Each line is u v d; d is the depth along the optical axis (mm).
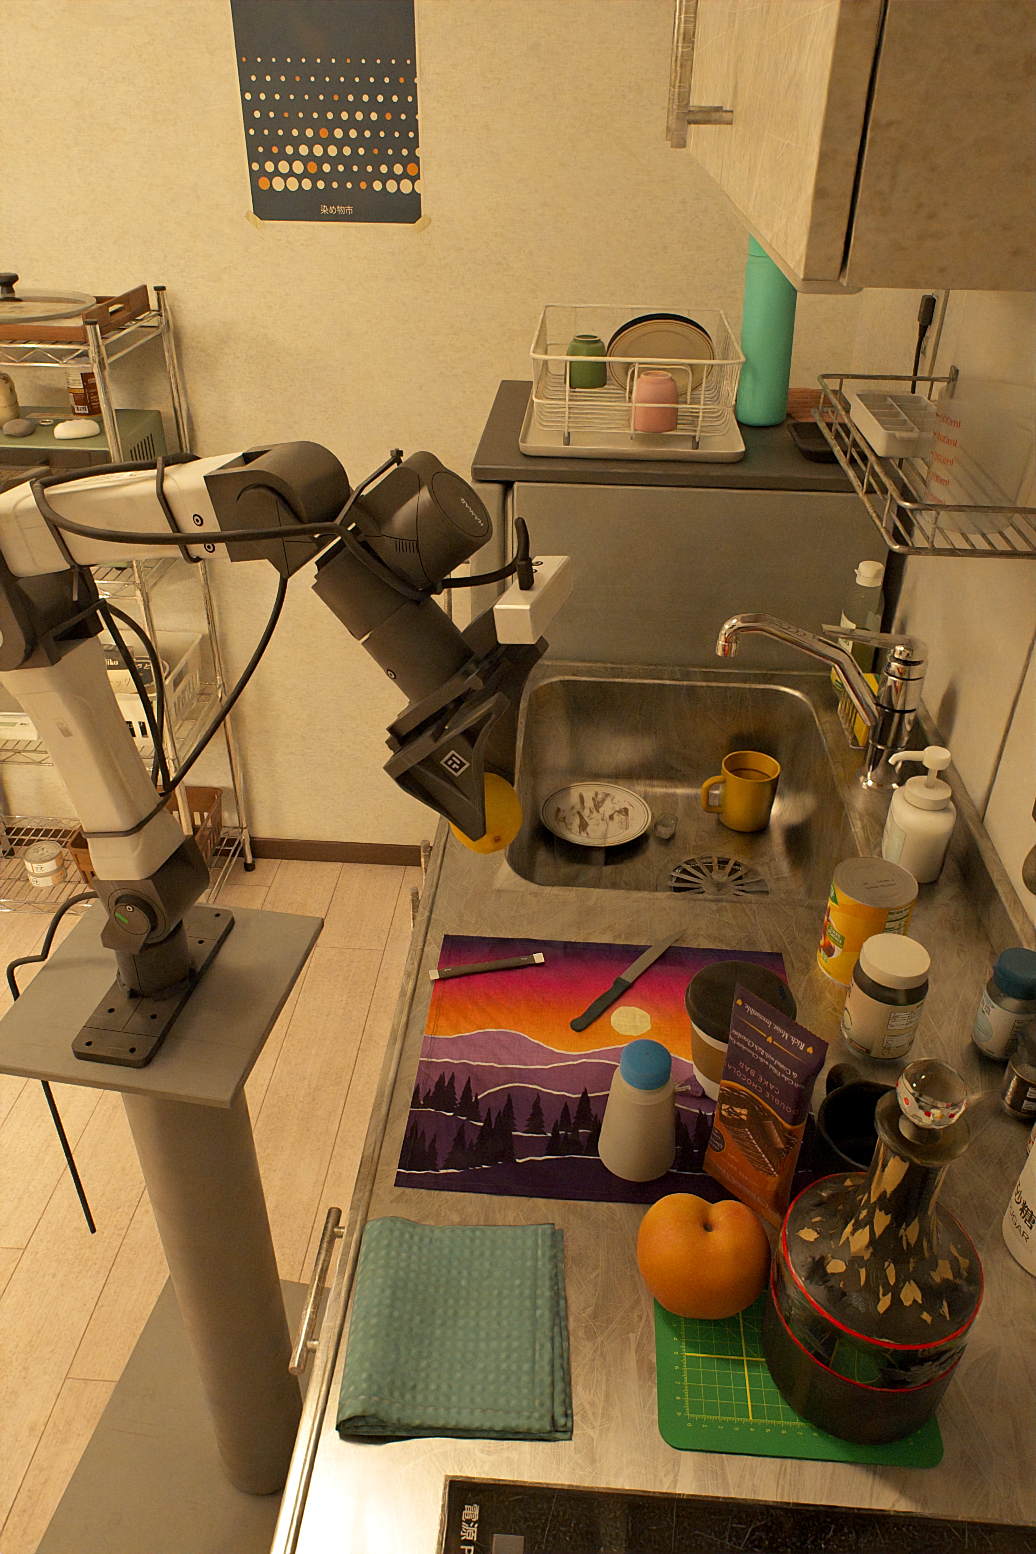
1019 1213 796
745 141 727
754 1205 836
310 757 2446
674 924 1121
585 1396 723
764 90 648
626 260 1857
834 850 1326
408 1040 984
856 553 1513
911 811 1154
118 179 1843
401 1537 652
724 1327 761
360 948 2342
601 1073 952
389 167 1805
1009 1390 729
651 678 1570
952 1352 641
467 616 2234
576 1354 746
